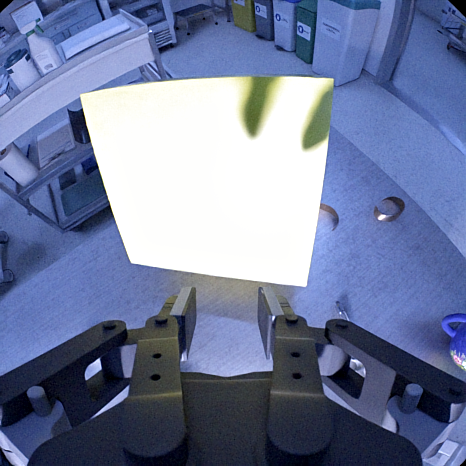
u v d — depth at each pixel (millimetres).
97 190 1404
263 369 349
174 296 131
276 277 303
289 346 70
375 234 426
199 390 60
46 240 1501
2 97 675
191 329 120
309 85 182
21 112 763
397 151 1628
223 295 399
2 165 901
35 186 1044
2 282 1310
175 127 224
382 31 1570
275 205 249
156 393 50
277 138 212
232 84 194
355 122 1763
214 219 274
